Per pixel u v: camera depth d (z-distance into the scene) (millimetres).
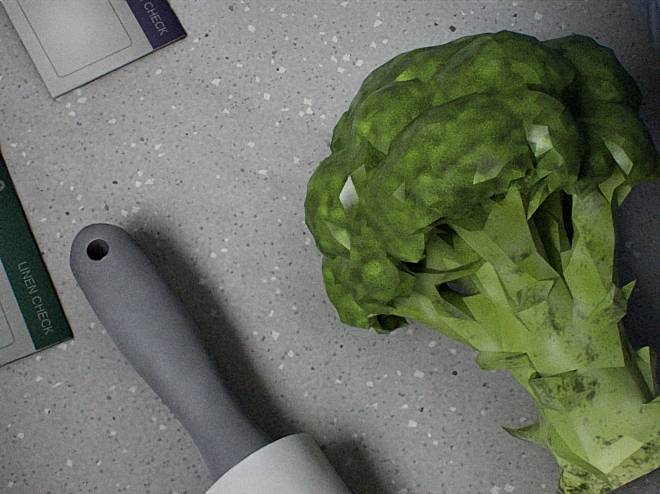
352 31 842
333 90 831
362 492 761
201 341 752
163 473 765
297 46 839
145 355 749
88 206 811
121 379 781
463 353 783
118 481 764
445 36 840
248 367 782
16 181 816
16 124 827
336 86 831
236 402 743
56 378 782
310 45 839
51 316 790
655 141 819
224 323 790
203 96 831
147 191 813
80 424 774
